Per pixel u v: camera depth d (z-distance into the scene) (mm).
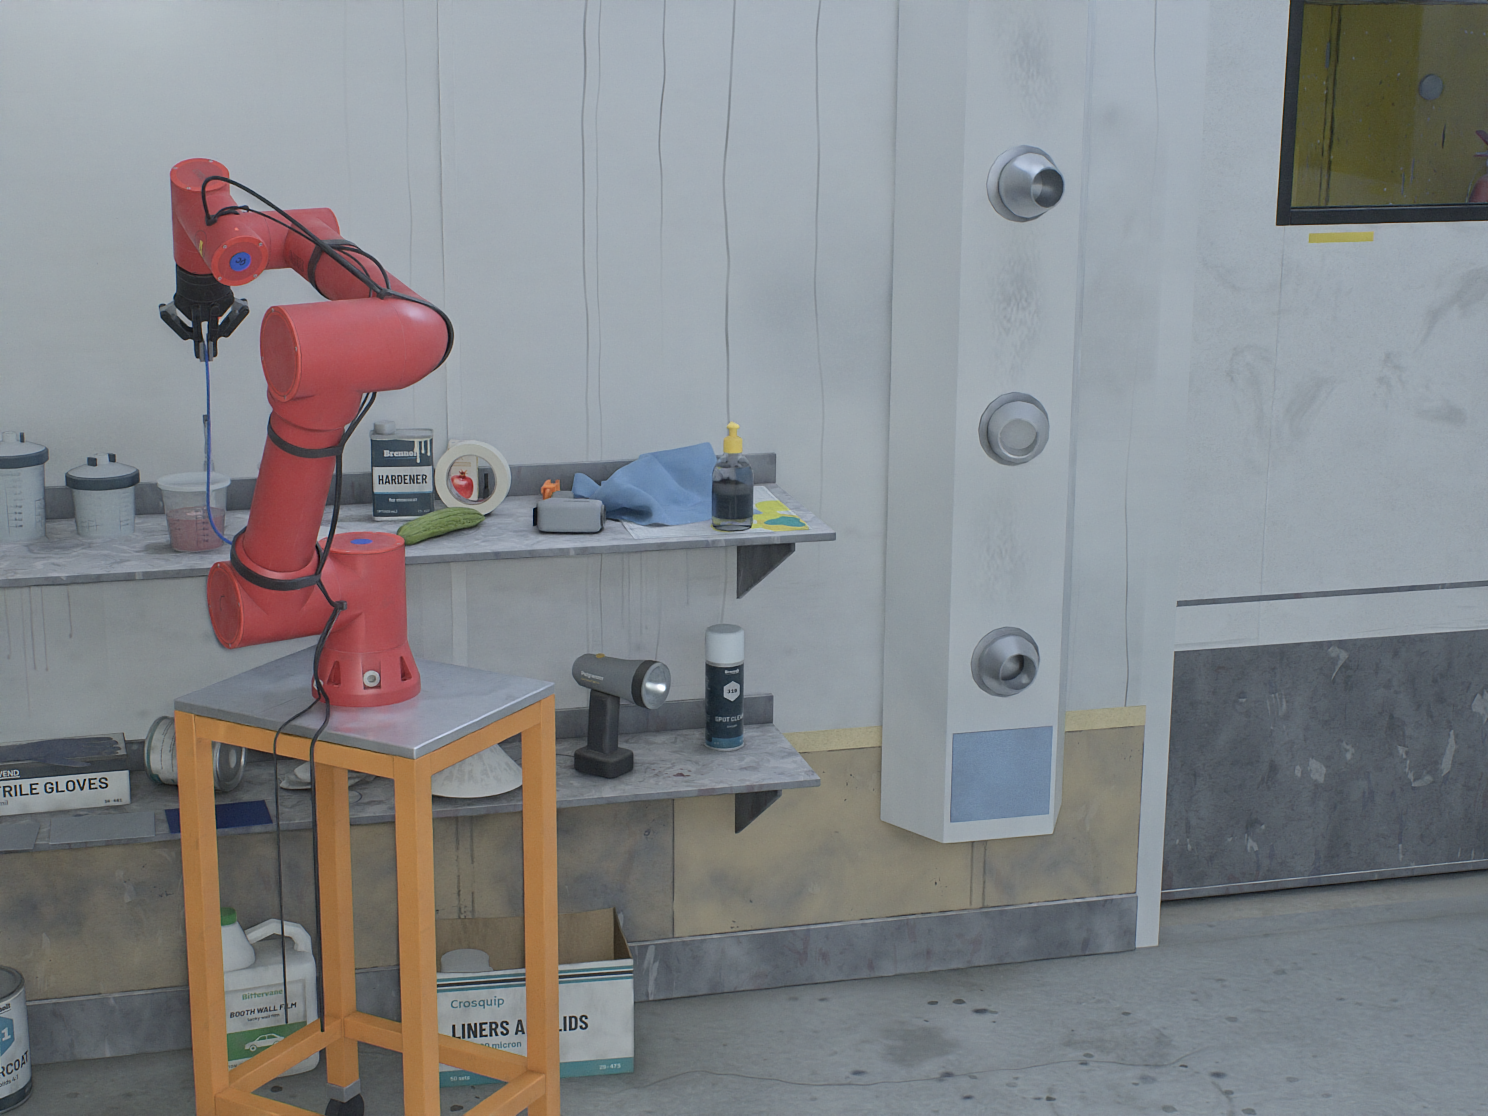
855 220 3980
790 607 4121
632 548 3626
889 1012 4190
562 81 3801
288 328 2890
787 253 3964
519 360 3894
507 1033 3903
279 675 3402
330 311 2919
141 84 3641
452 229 3811
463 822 4062
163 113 3659
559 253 3868
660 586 4052
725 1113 3827
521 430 3924
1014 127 3852
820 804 4223
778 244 3956
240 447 3815
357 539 3294
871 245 3997
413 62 3735
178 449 3791
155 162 3674
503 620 3996
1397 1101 3886
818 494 4083
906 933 4319
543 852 3413
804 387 4029
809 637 4144
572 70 3800
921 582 4074
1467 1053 4055
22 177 3630
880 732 4218
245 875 3988
